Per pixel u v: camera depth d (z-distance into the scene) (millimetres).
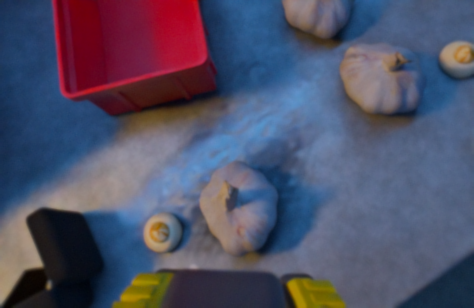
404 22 376
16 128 397
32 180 380
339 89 366
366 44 342
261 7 400
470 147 339
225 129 370
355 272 324
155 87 345
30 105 402
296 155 355
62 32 338
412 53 330
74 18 355
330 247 331
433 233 324
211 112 376
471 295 1075
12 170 386
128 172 370
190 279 91
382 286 319
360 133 353
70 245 312
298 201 344
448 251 320
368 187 340
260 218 303
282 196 347
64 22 346
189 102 382
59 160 382
